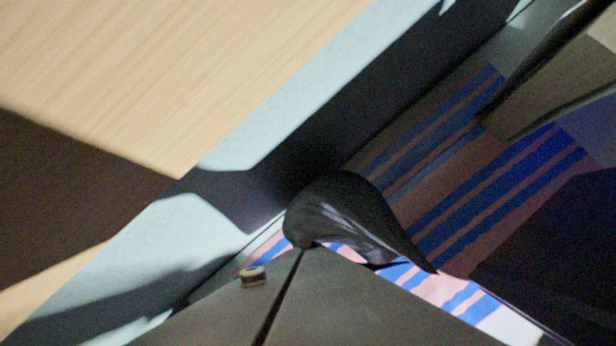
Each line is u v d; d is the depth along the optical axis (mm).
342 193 230
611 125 322
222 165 171
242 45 89
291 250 115
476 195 342
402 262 212
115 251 170
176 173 121
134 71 73
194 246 257
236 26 82
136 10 62
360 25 149
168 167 114
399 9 161
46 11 52
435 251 345
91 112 74
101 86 70
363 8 115
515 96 263
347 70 179
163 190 125
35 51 56
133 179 106
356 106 242
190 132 106
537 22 344
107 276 189
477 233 338
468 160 345
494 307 329
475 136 347
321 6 98
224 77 95
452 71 359
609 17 172
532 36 344
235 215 262
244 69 98
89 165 87
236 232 311
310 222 135
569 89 213
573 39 203
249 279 72
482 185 341
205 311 58
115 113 79
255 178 222
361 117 275
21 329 171
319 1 95
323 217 149
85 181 91
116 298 233
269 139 185
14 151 69
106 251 163
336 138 277
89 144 81
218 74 92
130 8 61
